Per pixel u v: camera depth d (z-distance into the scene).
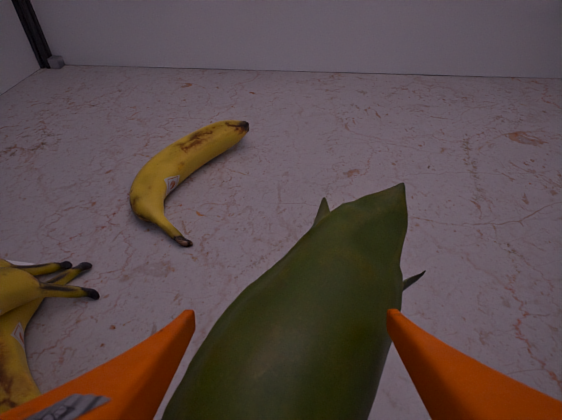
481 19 0.588
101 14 0.670
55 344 0.309
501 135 0.509
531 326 0.306
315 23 0.627
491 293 0.330
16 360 0.265
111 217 0.418
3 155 0.516
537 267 0.348
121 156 0.504
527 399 0.077
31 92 0.657
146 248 0.383
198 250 0.378
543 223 0.388
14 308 0.305
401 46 0.629
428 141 0.504
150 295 0.341
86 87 0.664
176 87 0.651
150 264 0.367
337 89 0.624
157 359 0.101
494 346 0.295
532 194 0.421
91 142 0.532
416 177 0.450
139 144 0.524
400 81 0.638
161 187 0.411
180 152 0.442
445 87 0.616
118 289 0.347
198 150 0.452
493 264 0.353
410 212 0.407
